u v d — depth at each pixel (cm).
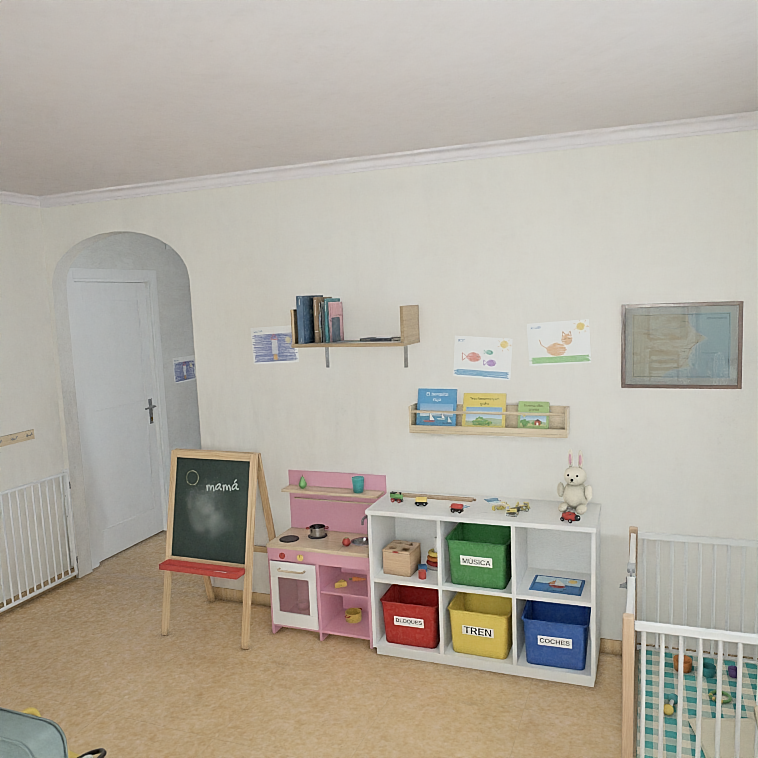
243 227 391.1
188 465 387.1
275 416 398.7
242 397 405.1
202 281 405.2
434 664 342.3
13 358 424.3
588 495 321.8
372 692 319.9
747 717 275.5
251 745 284.4
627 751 245.7
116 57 199.3
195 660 354.8
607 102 268.9
